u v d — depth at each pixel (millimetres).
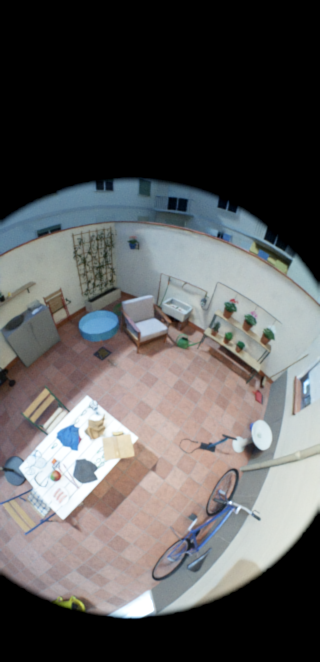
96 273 2958
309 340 1470
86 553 1457
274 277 1328
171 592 886
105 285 3394
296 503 673
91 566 1351
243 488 1683
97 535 1610
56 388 2586
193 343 3119
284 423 1631
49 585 1038
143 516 1760
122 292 3861
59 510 1182
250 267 1519
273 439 1711
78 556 1419
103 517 1740
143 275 3060
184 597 699
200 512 1755
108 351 2946
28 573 1086
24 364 2745
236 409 2467
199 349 3048
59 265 2210
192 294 2724
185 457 2129
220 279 2084
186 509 1789
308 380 1549
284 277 1185
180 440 2241
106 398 2520
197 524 1671
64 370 2752
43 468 1358
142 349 2988
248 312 2167
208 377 2743
